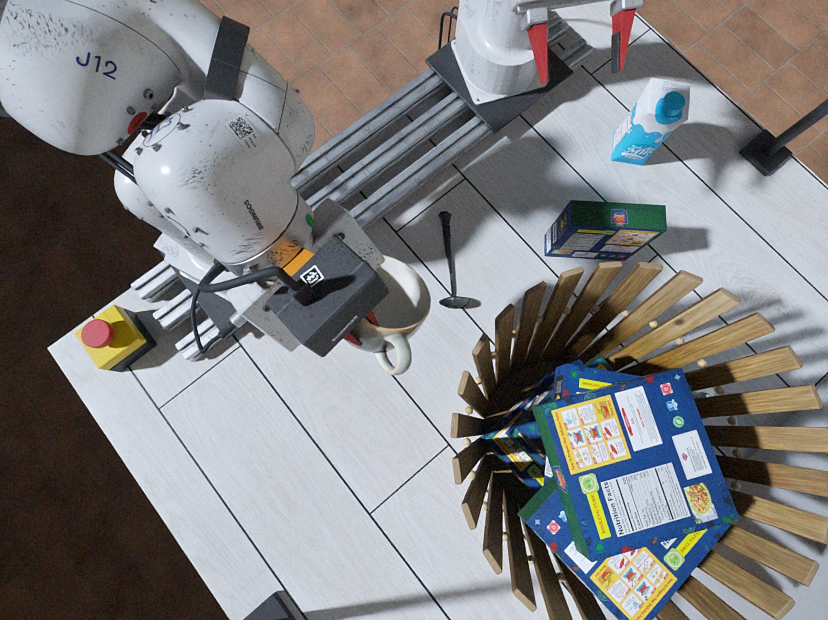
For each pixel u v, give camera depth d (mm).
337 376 732
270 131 308
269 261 338
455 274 767
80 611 1419
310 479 699
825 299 760
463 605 664
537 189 800
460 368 735
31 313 1614
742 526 593
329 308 307
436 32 1861
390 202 761
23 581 1436
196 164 282
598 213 651
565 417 413
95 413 718
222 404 722
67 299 1625
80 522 1472
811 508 538
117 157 337
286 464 703
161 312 721
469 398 500
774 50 1848
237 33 299
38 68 258
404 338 469
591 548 391
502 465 683
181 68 312
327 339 317
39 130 278
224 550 678
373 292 320
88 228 1681
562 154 814
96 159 1739
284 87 317
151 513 1478
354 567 674
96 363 681
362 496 694
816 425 657
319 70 1823
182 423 716
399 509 690
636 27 870
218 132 289
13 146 1749
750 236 783
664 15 1882
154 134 291
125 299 757
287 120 315
